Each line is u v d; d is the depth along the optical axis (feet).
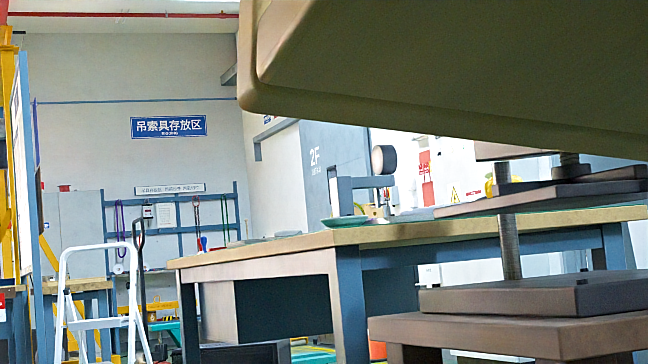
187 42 37.218
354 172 26.467
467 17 0.415
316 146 29.217
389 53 0.452
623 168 4.262
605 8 0.407
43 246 20.796
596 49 0.447
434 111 0.531
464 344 4.182
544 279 4.806
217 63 37.548
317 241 5.883
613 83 0.487
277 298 8.999
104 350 17.634
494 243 6.200
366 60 0.460
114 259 35.284
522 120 0.547
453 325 4.269
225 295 9.169
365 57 0.456
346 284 5.790
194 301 10.238
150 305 34.481
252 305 8.907
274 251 6.729
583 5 0.404
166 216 35.964
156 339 35.470
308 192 30.136
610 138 0.571
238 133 37.520
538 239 6.320
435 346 4.450
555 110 0.524
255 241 8.459
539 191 4.092
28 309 19.768
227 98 37.310
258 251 7.104
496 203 4.430
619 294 3.849
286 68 0.469
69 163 35.112
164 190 36.084
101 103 35.775
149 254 35.756
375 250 5.900
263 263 7.285
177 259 9.924
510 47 0.445
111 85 35.984
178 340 22.149
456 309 4.717
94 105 35.676
